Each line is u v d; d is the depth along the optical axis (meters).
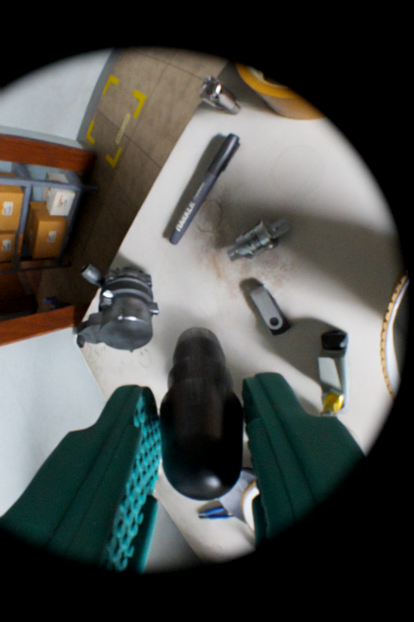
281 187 0.206
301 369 0.228
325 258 0.194
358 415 0.191
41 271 2.706
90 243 1.818
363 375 0.185
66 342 0.630
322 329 0.207
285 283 0.224
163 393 0.395
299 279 0.214
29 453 0.440
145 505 0.052
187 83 0.955
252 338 0.261
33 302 3.013
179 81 0.980
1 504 0.361
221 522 0.355
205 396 0.061
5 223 1.467
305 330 0.218
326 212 0.184
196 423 0.053
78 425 0.520
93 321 0.289
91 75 1.238
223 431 0.051
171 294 0.336
